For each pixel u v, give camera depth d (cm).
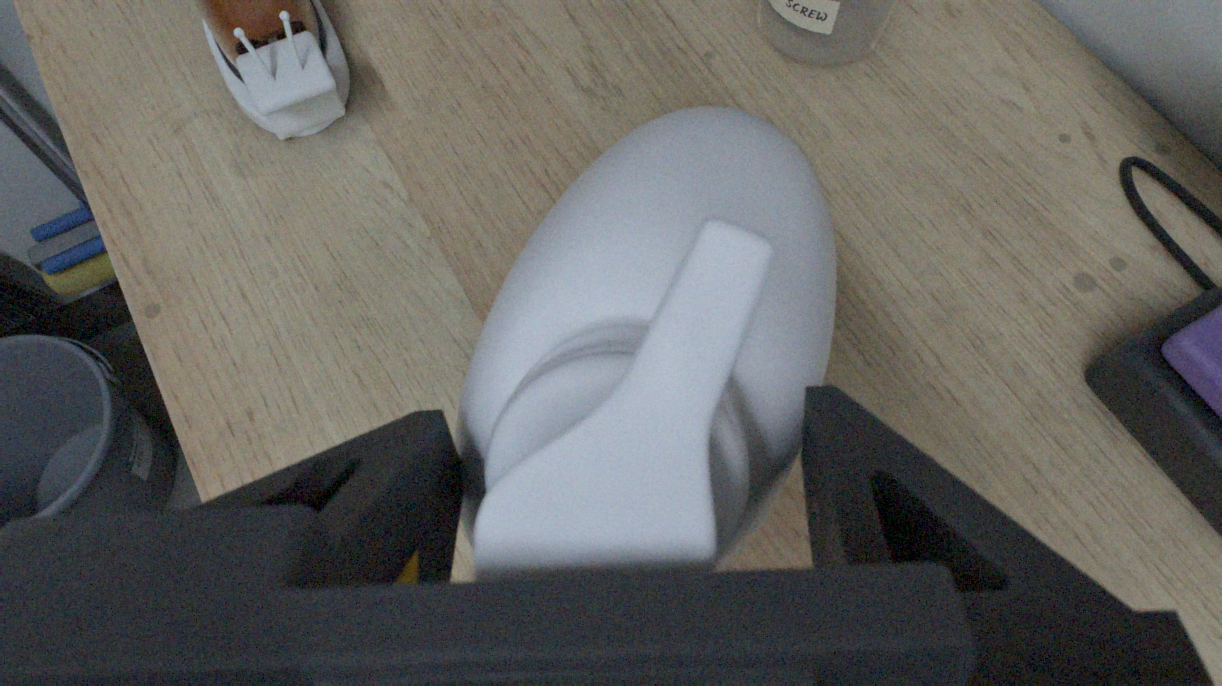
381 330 45.0
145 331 45.2
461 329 45.0
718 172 13.0
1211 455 37.7
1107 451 41.6
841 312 45.0
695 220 12.2
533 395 9.7
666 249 11.9
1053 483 41.0
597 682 6.7
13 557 7.9
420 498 11.2
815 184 14.8
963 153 49.1
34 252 118.1
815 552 12.1
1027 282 45.5
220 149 50.1
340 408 43.2
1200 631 38.1
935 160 48.9
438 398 43.4
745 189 12.8
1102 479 41.0
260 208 48.3
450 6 54.5
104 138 50.6
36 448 132.6
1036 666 8.6
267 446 42.4
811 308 12.6
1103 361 41.1
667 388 7.3
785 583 6.8
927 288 45.5
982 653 8.7
